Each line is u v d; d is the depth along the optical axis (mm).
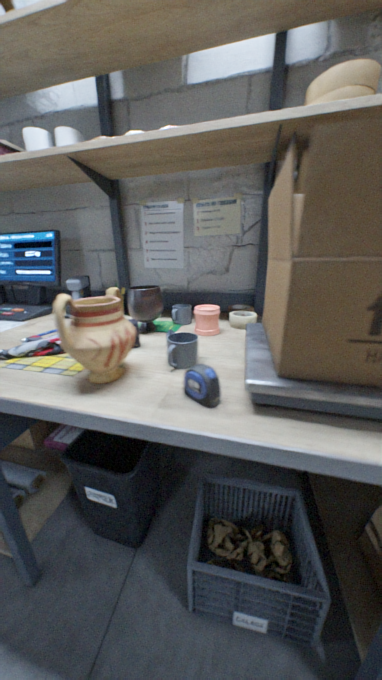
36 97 993
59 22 669
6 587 804
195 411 383
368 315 311
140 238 1076
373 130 241
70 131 805
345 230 283
